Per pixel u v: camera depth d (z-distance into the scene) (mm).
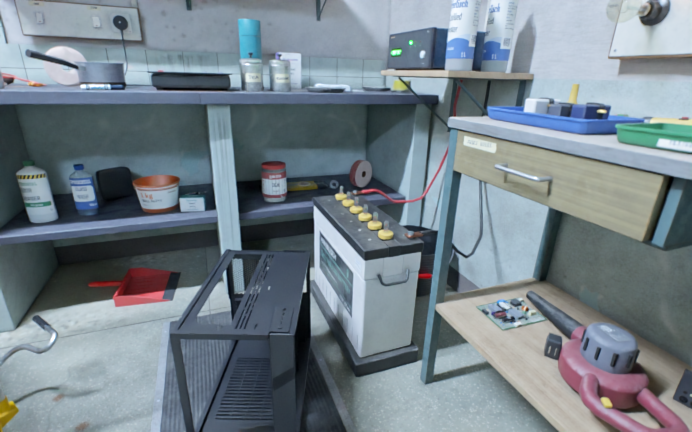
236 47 1771
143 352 1272
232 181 1463
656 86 874
